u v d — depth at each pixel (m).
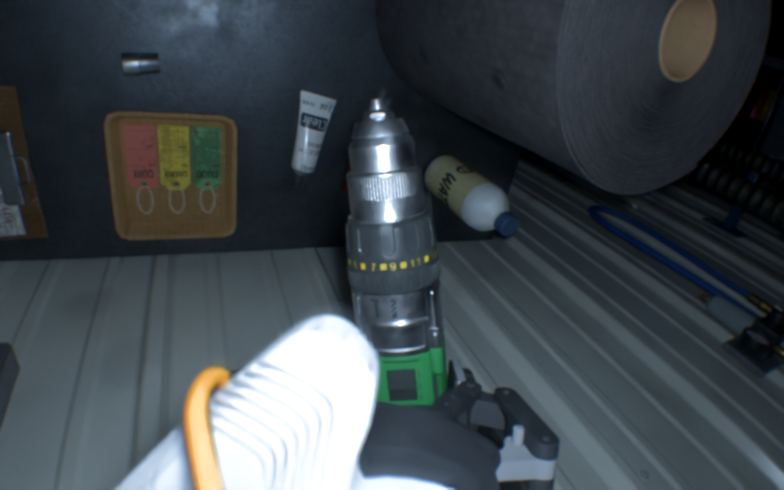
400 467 0.109
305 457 0.089
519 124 0.409
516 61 0.355
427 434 0.129
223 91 0.593
